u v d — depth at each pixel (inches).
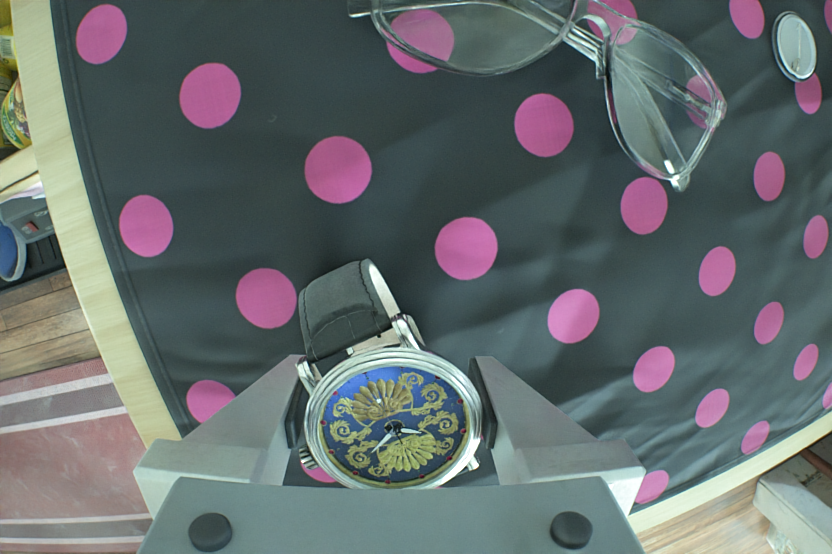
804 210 6.12
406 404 3.93
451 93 5.12
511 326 5.95
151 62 4.58
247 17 4.61
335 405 3.85
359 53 4.88
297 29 4.73
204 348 5.55
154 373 5.56
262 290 5.45
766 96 5.54
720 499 49.47
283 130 5.01
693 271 6.09
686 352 6.44
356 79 4.96
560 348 6.12
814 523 38.73
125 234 5.06
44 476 37.41
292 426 3.76
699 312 6.29
